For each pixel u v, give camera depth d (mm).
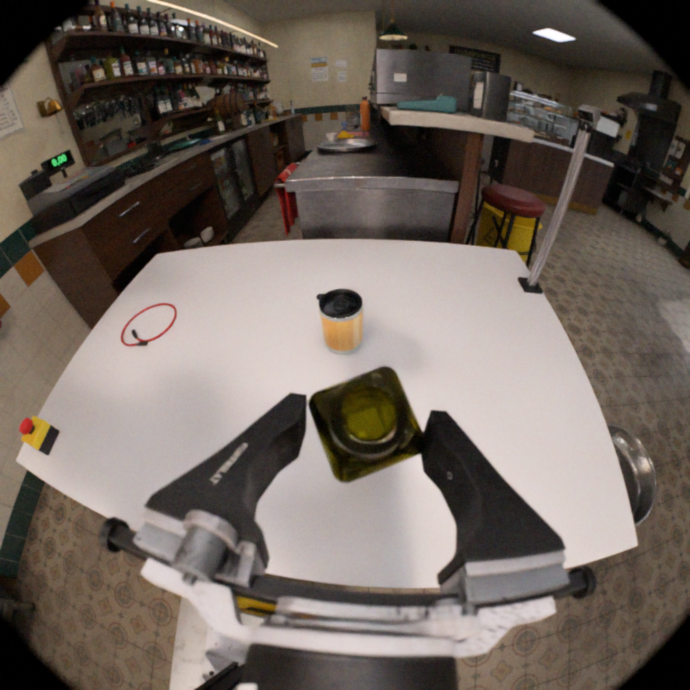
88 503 345
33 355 966
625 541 256
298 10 2433
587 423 405
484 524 78
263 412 472
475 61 3926
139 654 524
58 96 696
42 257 933
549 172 2709
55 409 476
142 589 713
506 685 451
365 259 769
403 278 702
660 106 1584
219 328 617
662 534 634
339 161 900
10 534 632
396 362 528
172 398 496
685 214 2108
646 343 1379
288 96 3876
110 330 650
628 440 980
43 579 614
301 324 608
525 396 459
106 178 944
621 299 1704
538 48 2957
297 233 2421
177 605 695
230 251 862
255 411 473
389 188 763
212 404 485
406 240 898
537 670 459
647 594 494
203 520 61
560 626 551
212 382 518
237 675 278
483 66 3978
